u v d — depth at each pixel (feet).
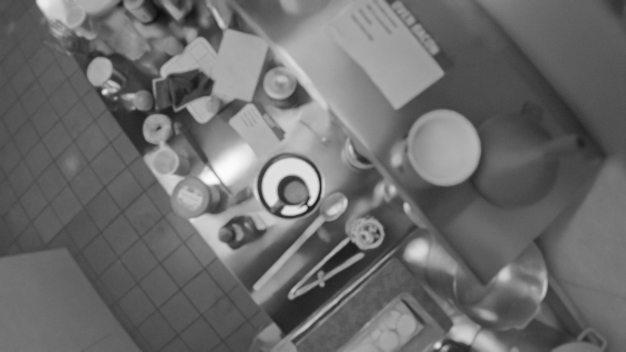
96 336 4.990
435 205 1.258
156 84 3.039
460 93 1.293
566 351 2.046
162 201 5.905
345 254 2.926
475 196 1.261
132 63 3.063
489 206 1.258
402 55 1.293
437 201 1.259
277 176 2.976
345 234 2.940
